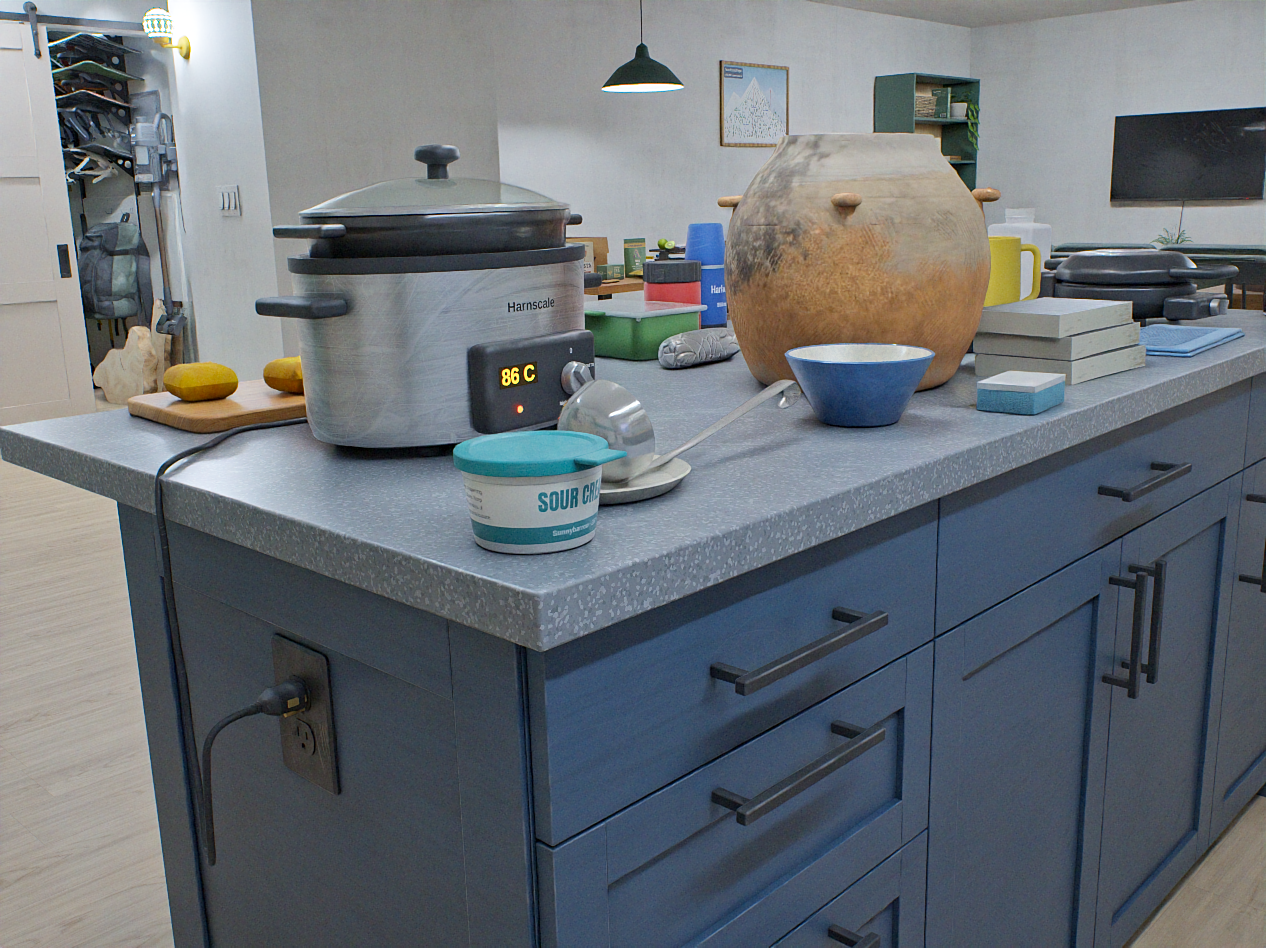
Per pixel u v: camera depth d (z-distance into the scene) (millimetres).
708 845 936
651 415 1291
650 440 929
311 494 981
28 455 1275
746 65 7946
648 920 894
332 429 1103
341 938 1026
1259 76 8588
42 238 6091
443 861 889
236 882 1156
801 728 995
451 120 4954
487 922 852
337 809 988
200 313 6832
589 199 7108
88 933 1950
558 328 1159
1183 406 1552
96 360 8152
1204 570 1734
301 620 958
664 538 829
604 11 6986
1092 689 1463
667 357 1615
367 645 895
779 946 1018
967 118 9648
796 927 1038
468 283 1072
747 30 7934
